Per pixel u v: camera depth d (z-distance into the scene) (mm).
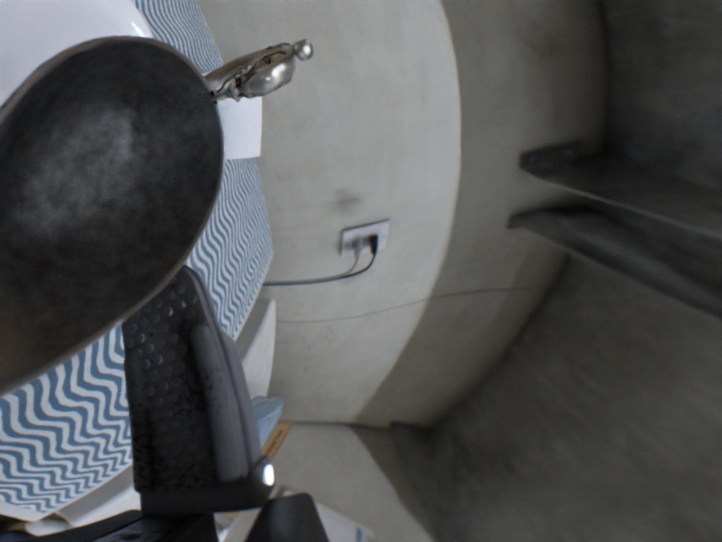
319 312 341
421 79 151
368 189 270
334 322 295
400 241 183
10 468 72
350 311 262
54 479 76
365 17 232
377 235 235
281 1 346
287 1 338
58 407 113
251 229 316
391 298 158
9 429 92
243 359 278
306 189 380
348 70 283
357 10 241
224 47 453
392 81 212
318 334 328
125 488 94
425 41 127
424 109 151
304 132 370
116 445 117
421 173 157
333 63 303
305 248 386
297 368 354
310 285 372
